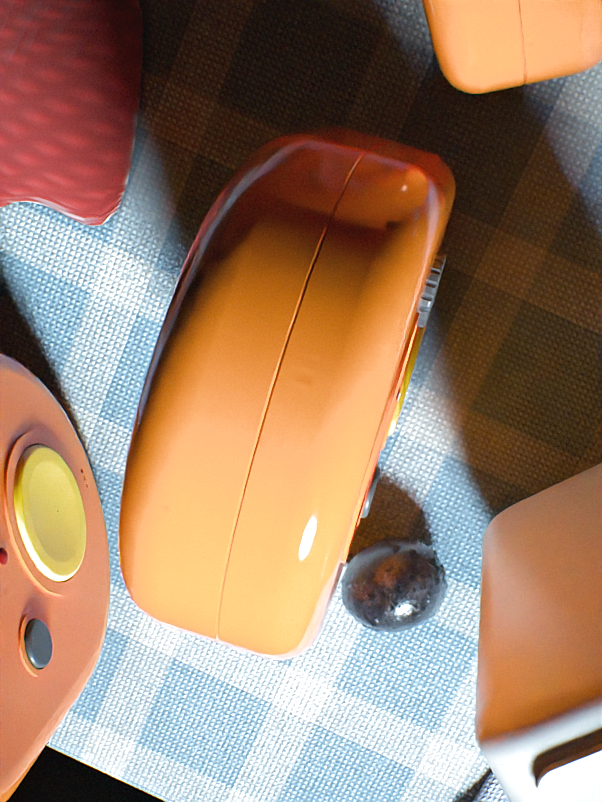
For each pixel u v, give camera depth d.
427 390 0.283
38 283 0.291
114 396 0.296
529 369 0.277
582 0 0.184
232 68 0.269
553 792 0.176
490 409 0.282
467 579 0.294
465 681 0.302
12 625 0.239
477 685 0.200
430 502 0.290
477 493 0.288
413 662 0.303
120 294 0.288
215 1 0.266
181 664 0.314
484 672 0.201
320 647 0.306
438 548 0.293
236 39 0.267
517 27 0.188
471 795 0.311
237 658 0.311
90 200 0.280
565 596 0.211
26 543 0.250
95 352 0.294
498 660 0.201
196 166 0.277
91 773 1.379
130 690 0.319
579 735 0.175
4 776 0.223
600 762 0.173
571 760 0.174
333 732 0.312
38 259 0.289
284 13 0.264
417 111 0.265
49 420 0.278
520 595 0.223
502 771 0.182
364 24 0.262
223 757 0.320
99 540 0.290
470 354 0.279
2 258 0.291
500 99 0.262
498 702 0.186
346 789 0.317
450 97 0.263
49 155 0.278
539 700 0.180
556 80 0.259
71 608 0.267
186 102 0.273
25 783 1.397
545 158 0.264
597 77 0.257
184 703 0.317
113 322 0.291
